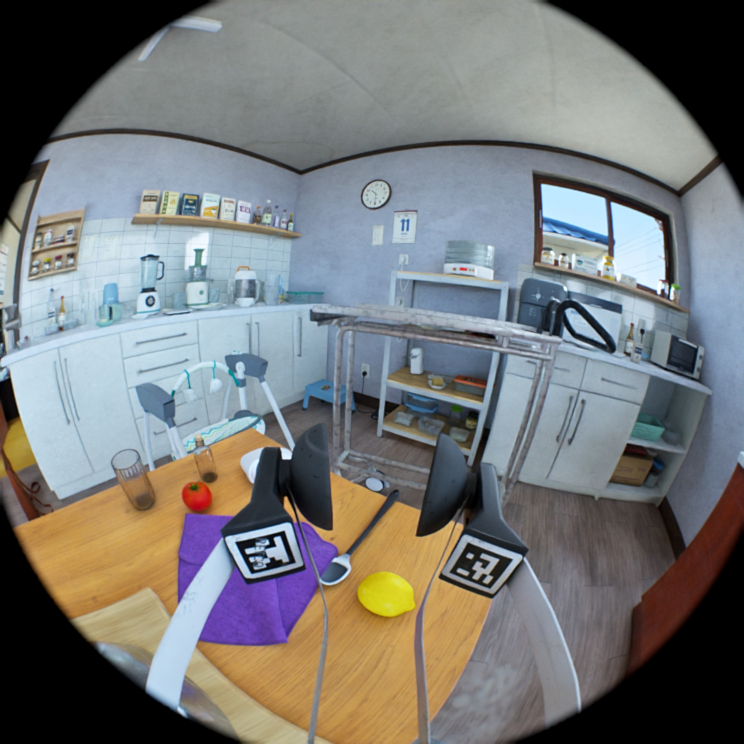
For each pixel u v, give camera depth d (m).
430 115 1.115
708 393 0.524
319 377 2.369
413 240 1.797
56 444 0.451
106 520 0.203
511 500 1.192
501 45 0.324
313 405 2.223
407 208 1.764
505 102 0.783
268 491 0.062
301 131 1.353
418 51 0.514
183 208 1.238
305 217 2.245
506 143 1.217
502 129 1.079
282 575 0.054
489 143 1.287
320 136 1.457
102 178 0.583
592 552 0.704
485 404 1.405
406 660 0.150
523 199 1.340
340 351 0.935
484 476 0.076
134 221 0.961
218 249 1.720
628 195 0.902
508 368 1.236
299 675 0.114
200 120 0.867
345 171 1.931
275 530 0.053
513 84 0.596
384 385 1.710
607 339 0.528
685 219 0.584
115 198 0.772
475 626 0.191
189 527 0.287
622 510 0.895
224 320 1.414
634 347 0.880
